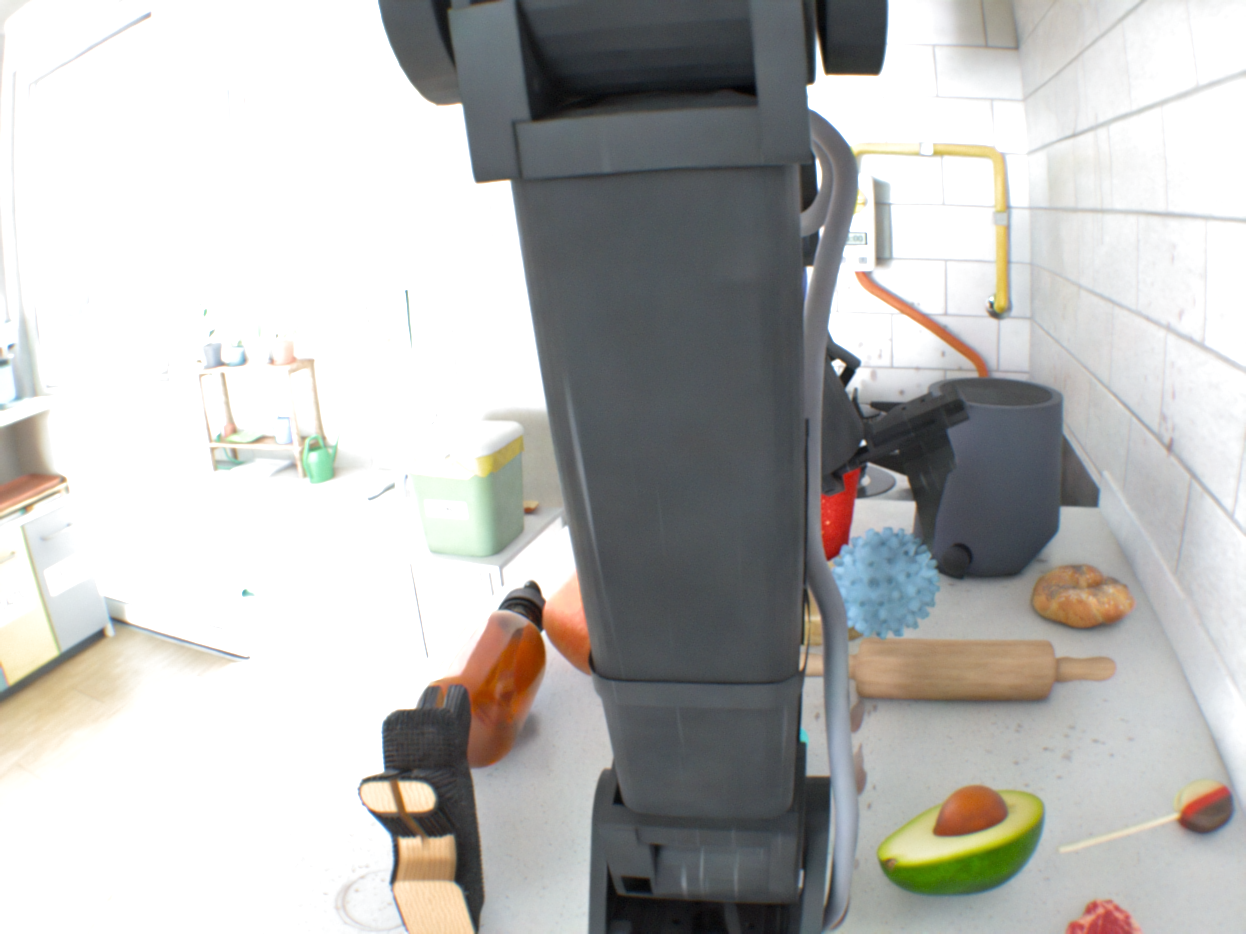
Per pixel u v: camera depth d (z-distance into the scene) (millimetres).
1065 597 595
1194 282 522
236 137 3809
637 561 180
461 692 448
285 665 2272
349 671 2247
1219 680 428
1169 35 488
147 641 2387
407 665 2287
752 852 240
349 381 4136
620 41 124
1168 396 601
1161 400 621
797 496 169
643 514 173
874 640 536
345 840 417
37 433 2243
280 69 3738
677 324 149
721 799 224
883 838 404
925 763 463
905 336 1450
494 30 119
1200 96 451
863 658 526
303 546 3204
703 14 117
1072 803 401
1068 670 495
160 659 2275
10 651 1939
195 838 1493
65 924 1137
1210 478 496
